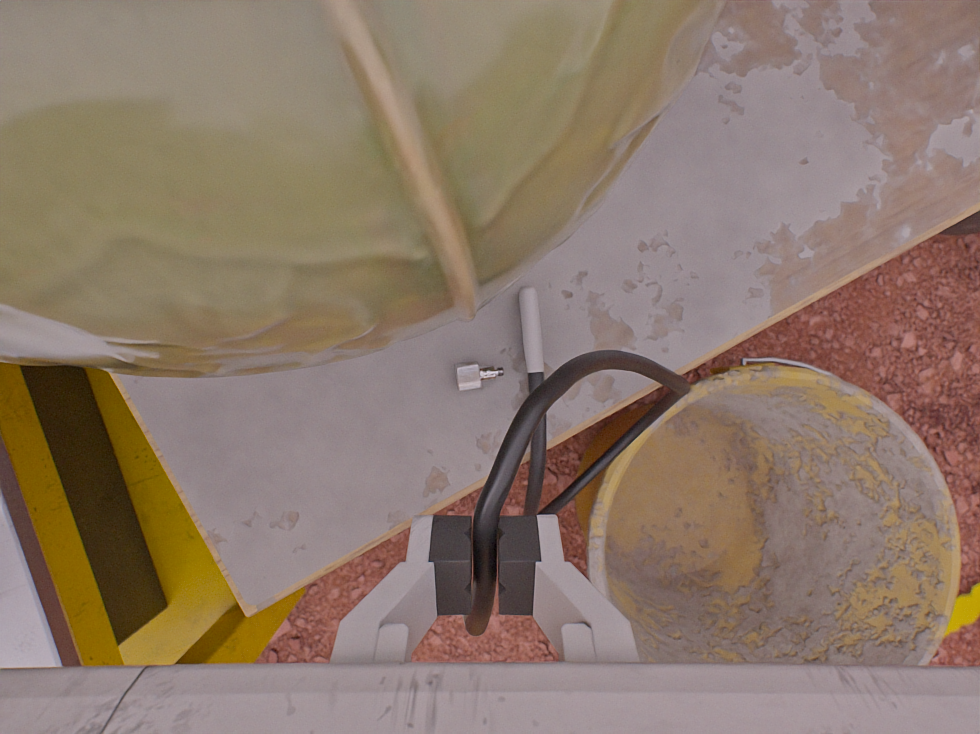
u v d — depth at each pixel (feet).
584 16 0.251
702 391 1.622
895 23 0.797
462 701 0.319
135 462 1.917
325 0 0.212
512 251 0.332
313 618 2.430
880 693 0.325
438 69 0.234
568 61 0.257
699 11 0.306
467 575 0.451
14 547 1.072
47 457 1.225
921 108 0.797
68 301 0.265
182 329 0.289
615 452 1.006
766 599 2.170
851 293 2.557
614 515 2.467
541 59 0.250
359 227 0.260
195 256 0.252
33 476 1.171
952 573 1.651
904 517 1.779
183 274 0.259
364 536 0.754
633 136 0.341
